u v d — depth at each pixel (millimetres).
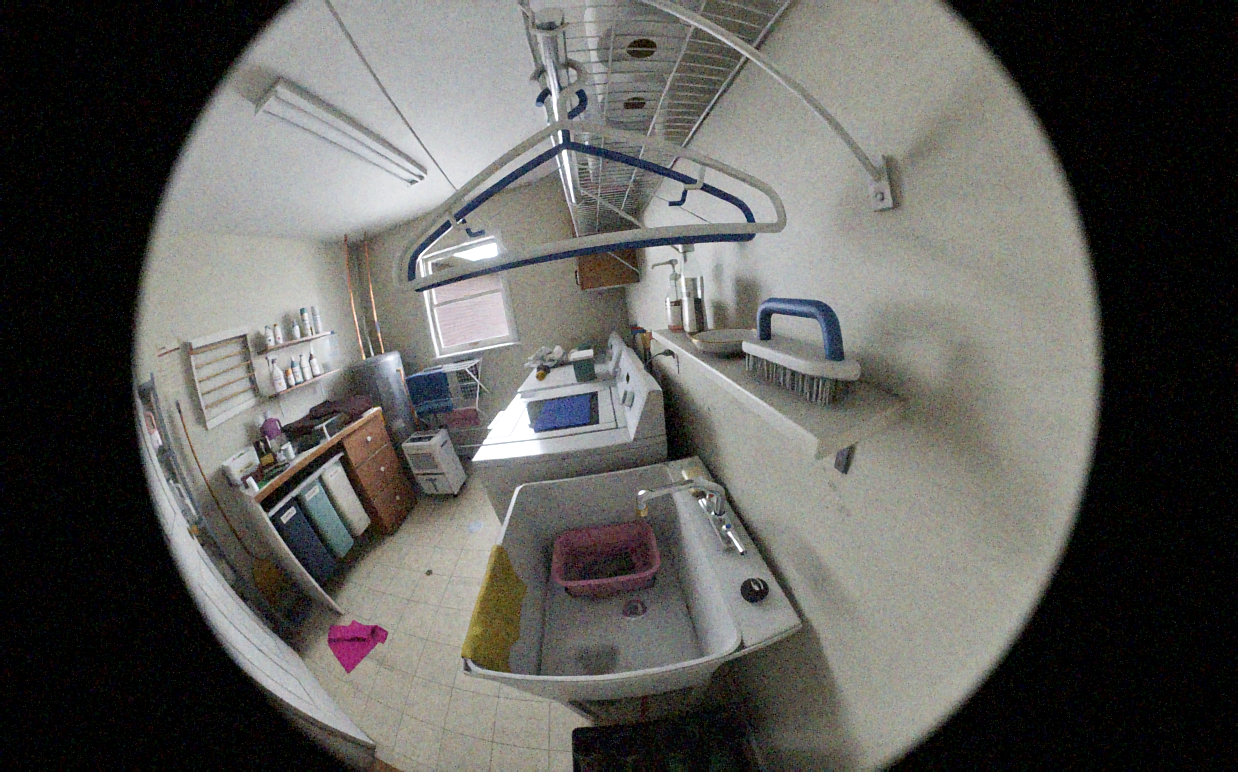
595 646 498
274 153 349
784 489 387
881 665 92
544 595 650
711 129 396
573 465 872
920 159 92
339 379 1677
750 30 178
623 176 691
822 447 156
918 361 149
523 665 373
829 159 190
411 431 2022
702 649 430
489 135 1151
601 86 319
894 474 174
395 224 1865
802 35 120
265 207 576
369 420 1503
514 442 953
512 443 944
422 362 2270
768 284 376
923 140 80
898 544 150
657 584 686
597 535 812
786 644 306
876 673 91
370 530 1377
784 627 267
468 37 443
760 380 279
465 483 2116
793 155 239
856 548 210
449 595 1025
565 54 158
